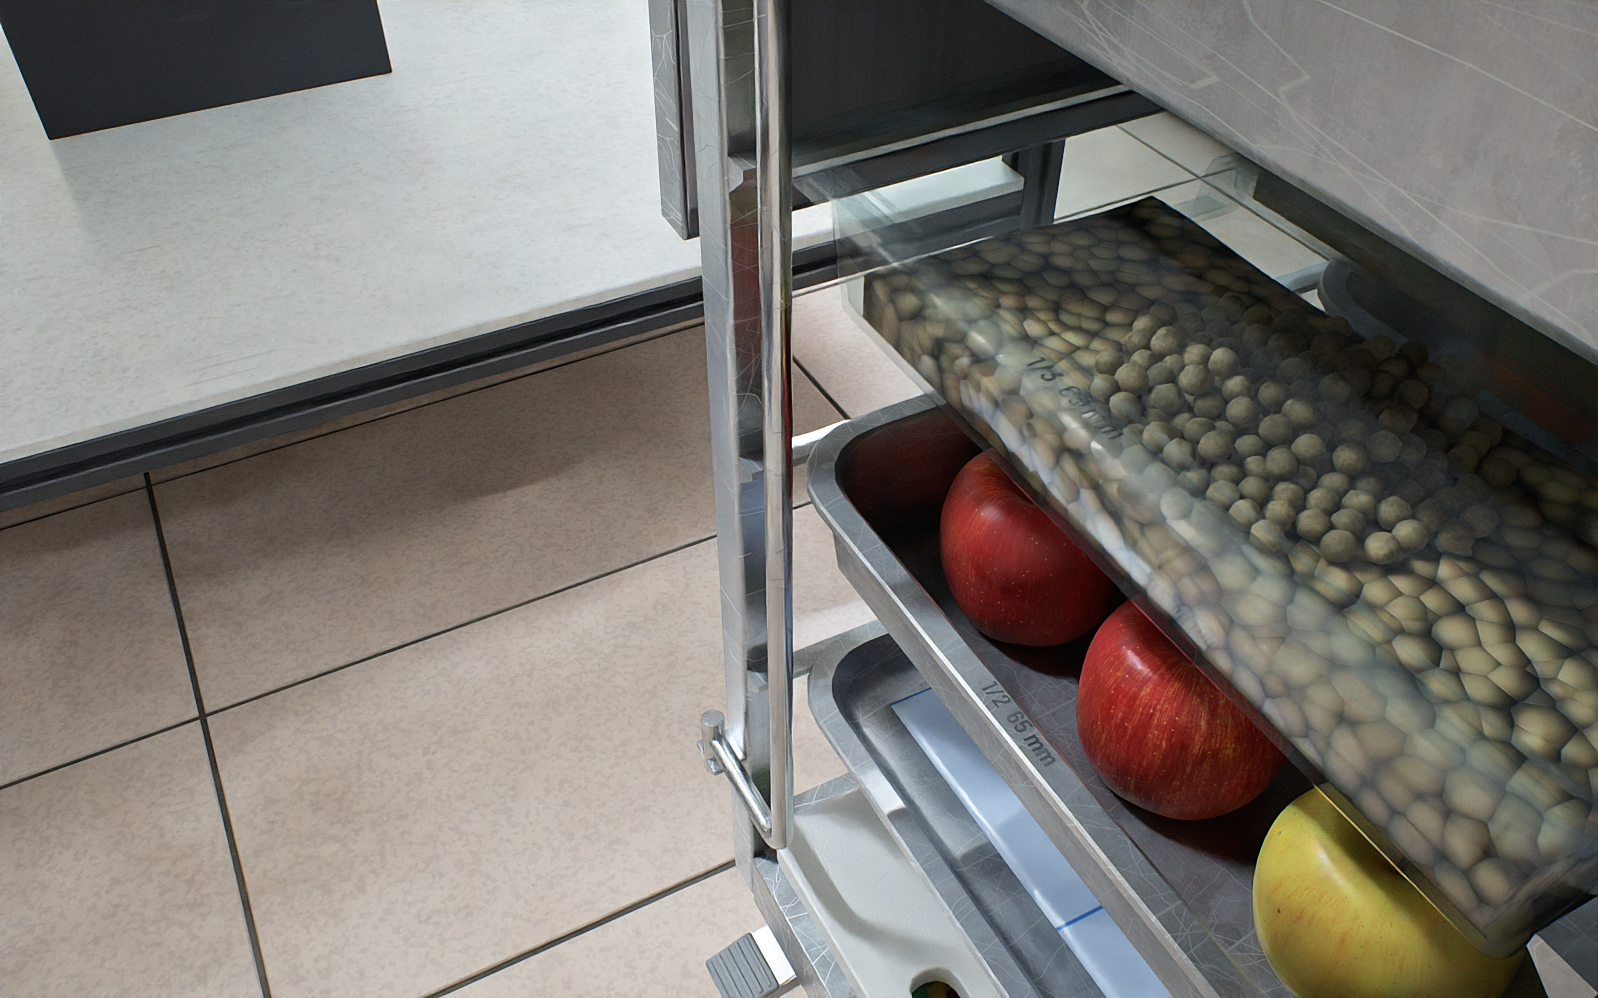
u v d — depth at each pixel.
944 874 0.520
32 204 1.144
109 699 1.026
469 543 1.153
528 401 1.305
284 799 0.954
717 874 0.902
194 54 1.244
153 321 1.005
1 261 1.074
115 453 0.940
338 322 1.000
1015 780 0.455
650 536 1.156
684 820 0.935
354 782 0.964
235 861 0.918
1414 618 0.323
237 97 1.285
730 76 0.413
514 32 1.410
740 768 0.627
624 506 1.186
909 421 0.530
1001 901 0.532
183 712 1.016
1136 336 0.401
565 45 1.383
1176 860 0.448
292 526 1.173
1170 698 0.420
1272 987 0.414
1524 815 0.280
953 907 0.509
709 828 0.930
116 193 1.157
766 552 0.465
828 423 1.272
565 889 0.895
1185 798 0.436
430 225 1.107
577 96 1.290
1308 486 0.351
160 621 1.088
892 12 0.497
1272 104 0.259
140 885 0.902
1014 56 0.538
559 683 1.032
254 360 0.965
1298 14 0.244
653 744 0.986
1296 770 0.475
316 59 1.296
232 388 0.941
